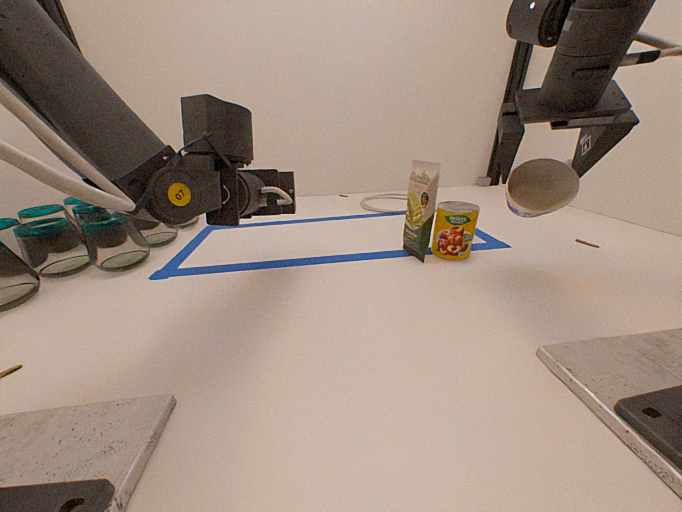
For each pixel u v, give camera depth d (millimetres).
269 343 307
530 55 845
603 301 353
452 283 408
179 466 195
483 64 875
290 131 901
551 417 217
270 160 937
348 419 222
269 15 753
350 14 773
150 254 559
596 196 686
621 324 312
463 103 925
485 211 742
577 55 248
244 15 746
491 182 1037
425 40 825
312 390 249
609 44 233
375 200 909
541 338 297
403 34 811
